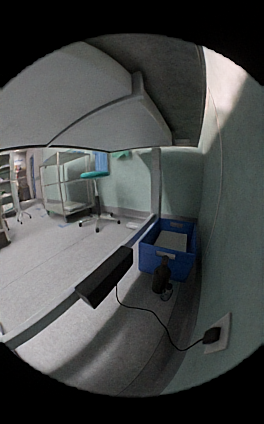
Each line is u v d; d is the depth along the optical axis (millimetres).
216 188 458
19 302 259
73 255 768
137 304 429
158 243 691
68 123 249
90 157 1573
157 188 911
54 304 215
